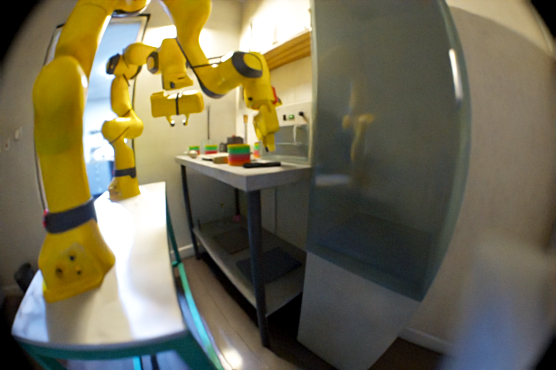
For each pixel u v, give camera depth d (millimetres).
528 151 175
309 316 606
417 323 559
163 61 369
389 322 353
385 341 359
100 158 2818
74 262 144
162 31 787
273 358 602
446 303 458
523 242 200
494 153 303
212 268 1257
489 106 277
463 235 427
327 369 528
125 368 313
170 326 157
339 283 476
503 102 223
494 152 302
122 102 547
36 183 364
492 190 326
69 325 67
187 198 1205
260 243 507
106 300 151
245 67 368
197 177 1324
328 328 536
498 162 294
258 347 661
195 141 1251
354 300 440
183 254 1321
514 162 237
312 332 610
